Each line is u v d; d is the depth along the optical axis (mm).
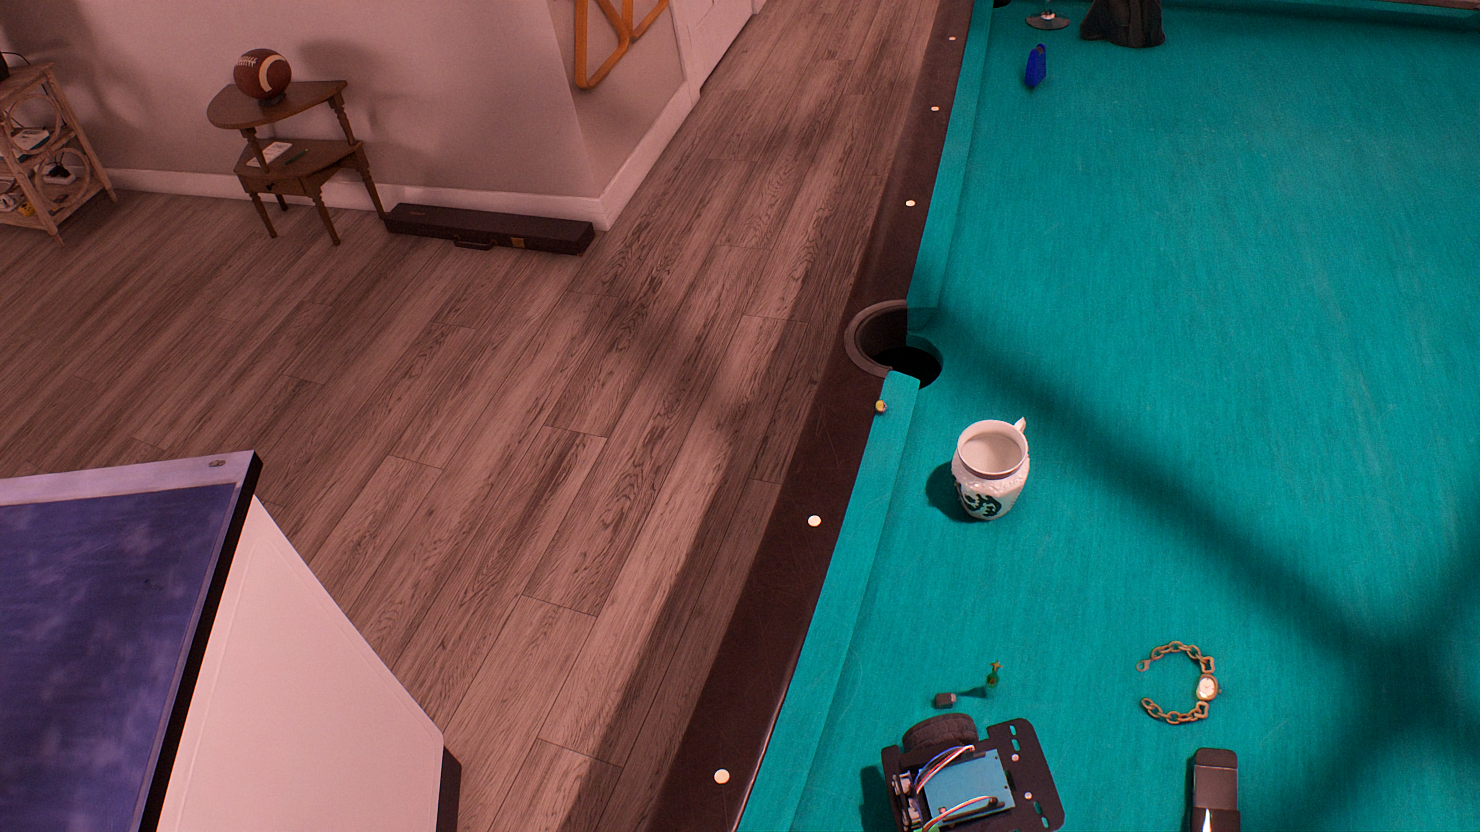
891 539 924
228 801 840
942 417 1042
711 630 1673
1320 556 758
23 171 3409
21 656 869
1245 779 618
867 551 875
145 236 3524
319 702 1097
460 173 2967
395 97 2870
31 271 3527
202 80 3232
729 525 1868
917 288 1173
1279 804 590
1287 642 702
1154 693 709
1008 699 748
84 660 856
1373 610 693
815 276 2462
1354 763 591
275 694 999
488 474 2122
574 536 1926
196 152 3541
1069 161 1393
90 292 3251
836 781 726
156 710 795
